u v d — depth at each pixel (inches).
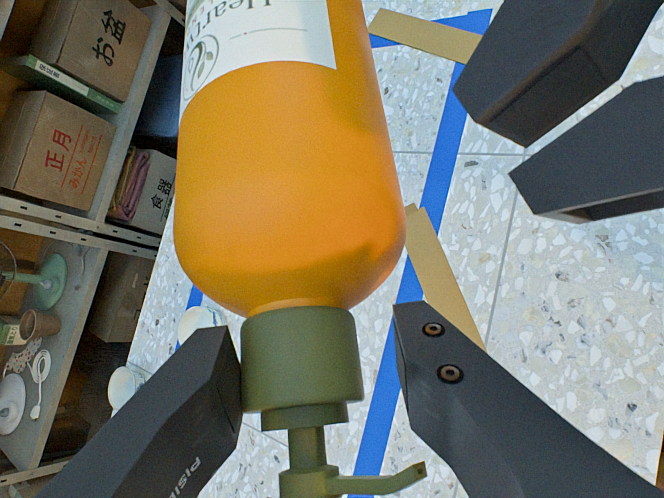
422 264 22.10
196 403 3.47
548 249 19.22
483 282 20.41
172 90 66.17
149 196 65.43
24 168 49.07
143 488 2.97
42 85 54.52
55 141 51.10
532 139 3.35
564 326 18.26
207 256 4.30
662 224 17.20
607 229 18.17
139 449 2.99
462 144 22.45
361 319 23.41
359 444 21.96
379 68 26.38
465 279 20.89
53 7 53.36
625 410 16.58
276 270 4.17
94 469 2.89
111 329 63.01
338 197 4.06
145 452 2.99
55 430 74.91
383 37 26.59
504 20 2.64
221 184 4.11
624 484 2.29
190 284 31.35
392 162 5.06
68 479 2.85
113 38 54.29
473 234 21.14
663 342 16.41
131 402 3.43
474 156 21.96
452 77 23.58
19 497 54.09
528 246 19.69
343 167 4.20
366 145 4.57
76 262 59.30
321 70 4.70
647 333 16.72
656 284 16.90
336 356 4.21
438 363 3.32
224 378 3.91
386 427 21.40
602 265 17.99
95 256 57.06
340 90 4.70
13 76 58.80
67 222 52.36
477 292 20.46
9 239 62.59
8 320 61.14
